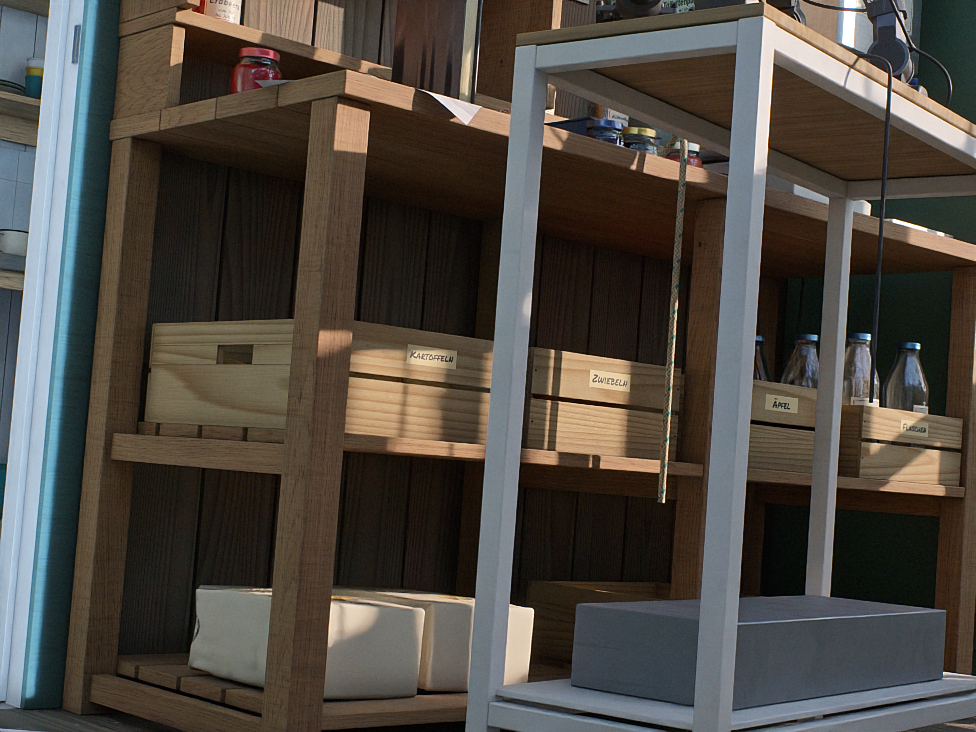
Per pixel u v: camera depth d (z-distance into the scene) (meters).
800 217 2.716
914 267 3.198
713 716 1.711
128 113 2.455
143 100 2.425
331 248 2.054
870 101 1.983
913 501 3.174
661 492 2.394
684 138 2.270
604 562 3.269
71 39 2.495
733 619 1.730
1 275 4.438
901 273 3.355
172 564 2.587
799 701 1.992
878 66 2.391
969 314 3.107
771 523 3.638
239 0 2.502
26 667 2.406
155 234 2.564
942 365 3.263
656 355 3.373
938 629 2.343
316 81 2.093
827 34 3.127
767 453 2.731
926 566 3.245
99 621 2.407
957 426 3.074
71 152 2.459
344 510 2.823
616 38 1.871
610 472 2.722
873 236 2.857
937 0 3.355
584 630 1.967
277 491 2.726
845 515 3.399
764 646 1.917
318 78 2.090
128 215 2.437
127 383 2.437
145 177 2.457
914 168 2.502
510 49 2.932
